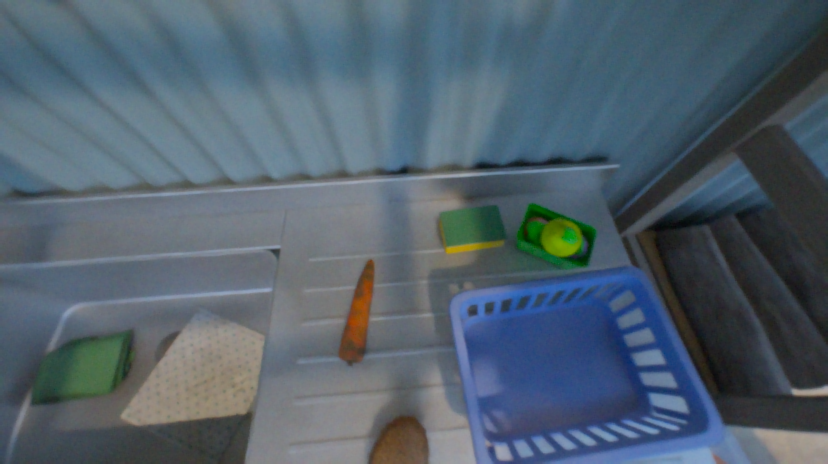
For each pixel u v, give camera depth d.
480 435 0.333
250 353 0.606
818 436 1.074
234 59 0.357
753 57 0.409
